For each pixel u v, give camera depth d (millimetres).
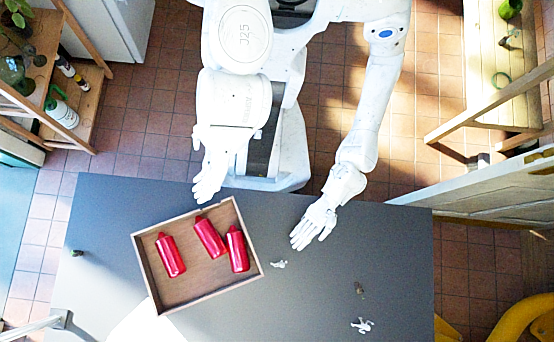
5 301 1682
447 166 1808
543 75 1132
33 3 1510
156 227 880
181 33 1997
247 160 1334
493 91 1572
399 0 588
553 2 1678
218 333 946
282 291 969
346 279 974
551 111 1620
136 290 973
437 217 1608
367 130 844
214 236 877
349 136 876
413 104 1886
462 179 1040
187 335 946
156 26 2011
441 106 1882
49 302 1681
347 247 994
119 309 963
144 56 1904
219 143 441
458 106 1881
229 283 904
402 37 728
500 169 889
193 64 1952
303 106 1890
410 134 1848
